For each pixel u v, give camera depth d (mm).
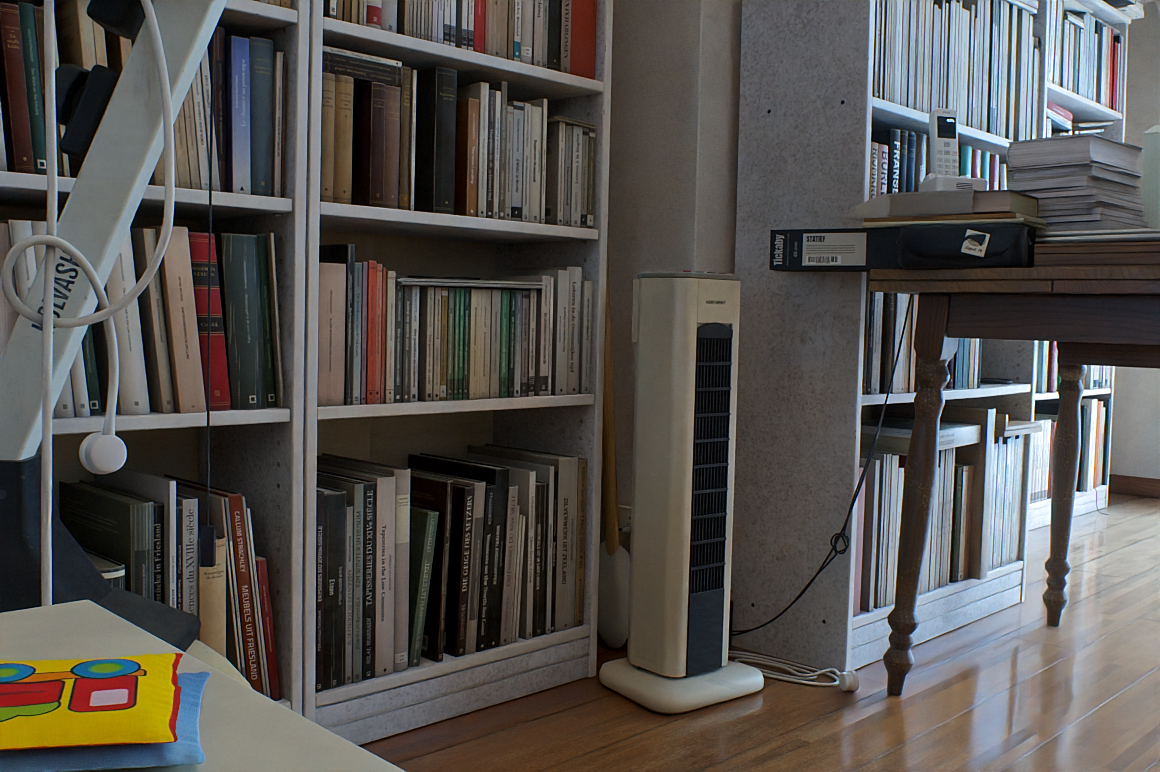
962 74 2275
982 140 2347
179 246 1428
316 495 1600
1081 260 1687
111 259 1017
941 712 1867
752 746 1704
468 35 1749
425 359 1731
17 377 993
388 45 1642
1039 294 1763
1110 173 1896
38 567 976
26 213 1543
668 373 1870
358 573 1659
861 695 1948
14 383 993
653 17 2220
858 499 2071
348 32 1581
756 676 1944
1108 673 2088
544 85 1909
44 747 382
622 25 2278
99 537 1487
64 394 1344
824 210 2066
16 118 1288
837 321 2053
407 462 2040
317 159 1557
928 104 2181
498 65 1782
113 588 1081
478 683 1830
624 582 2187
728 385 1917
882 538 2145
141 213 1606
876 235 1926
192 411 1453
